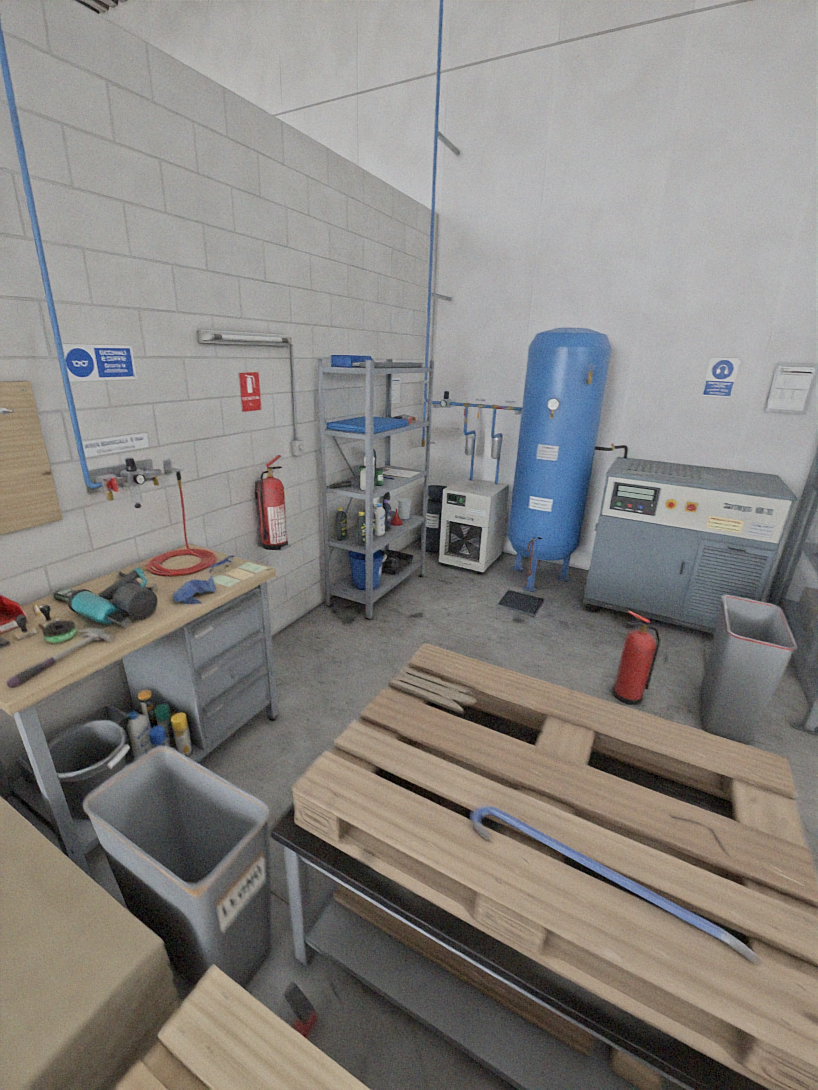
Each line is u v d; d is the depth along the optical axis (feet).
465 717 5.706
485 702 5.856
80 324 6.184
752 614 8.769
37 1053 3.153
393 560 13.280
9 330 5.531
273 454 9.793
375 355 12.310
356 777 4.279
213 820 5.079
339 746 4.661
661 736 4.831
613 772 4.983
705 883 3.450
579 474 12.080
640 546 11.161
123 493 7.164
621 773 4.973
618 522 11.234
